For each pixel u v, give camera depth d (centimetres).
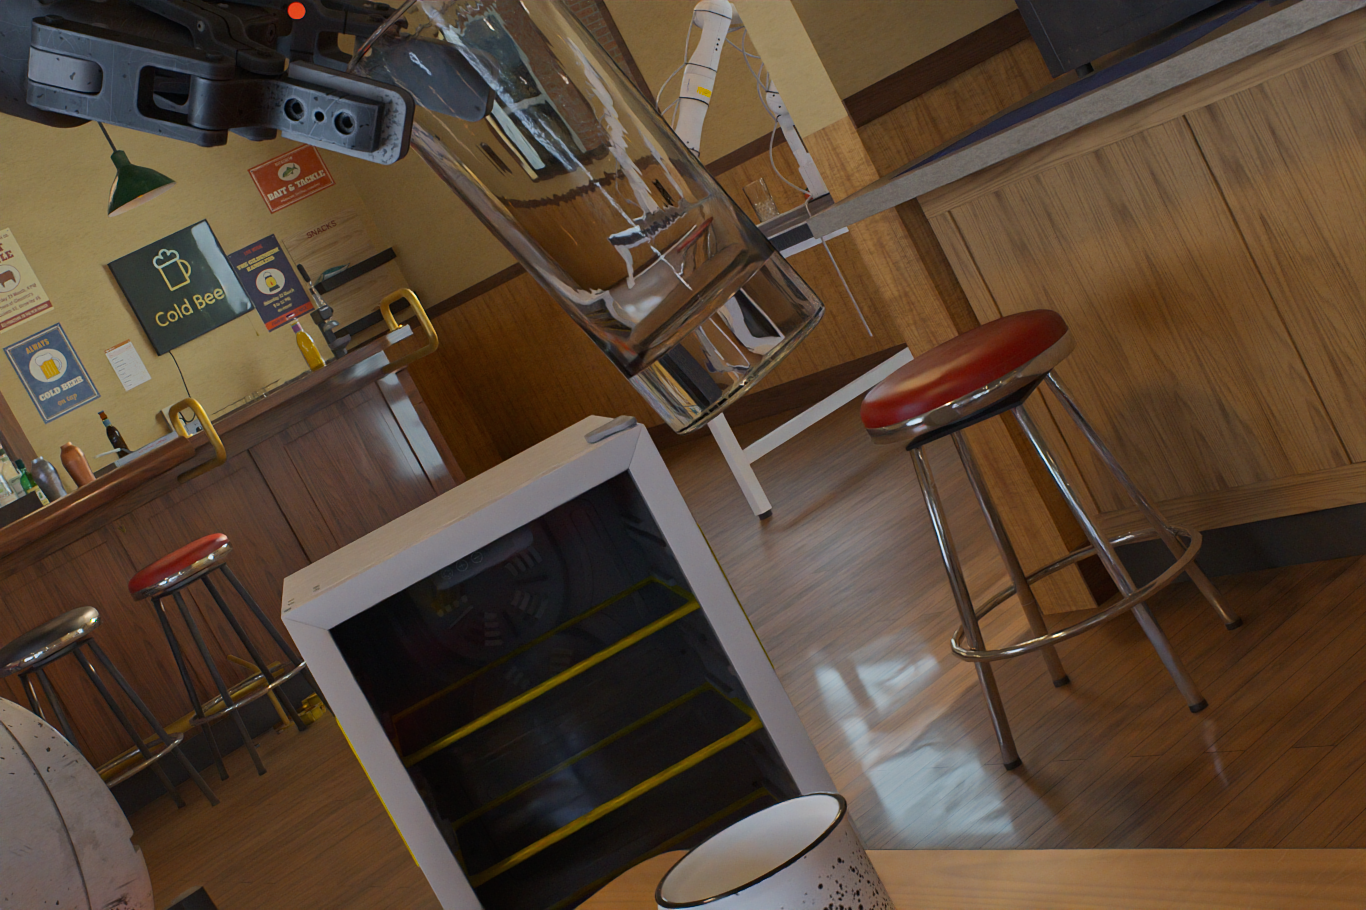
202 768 755.3
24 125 1003.3
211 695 761.1
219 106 59.9
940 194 390.6
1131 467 388.0
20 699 726.4
